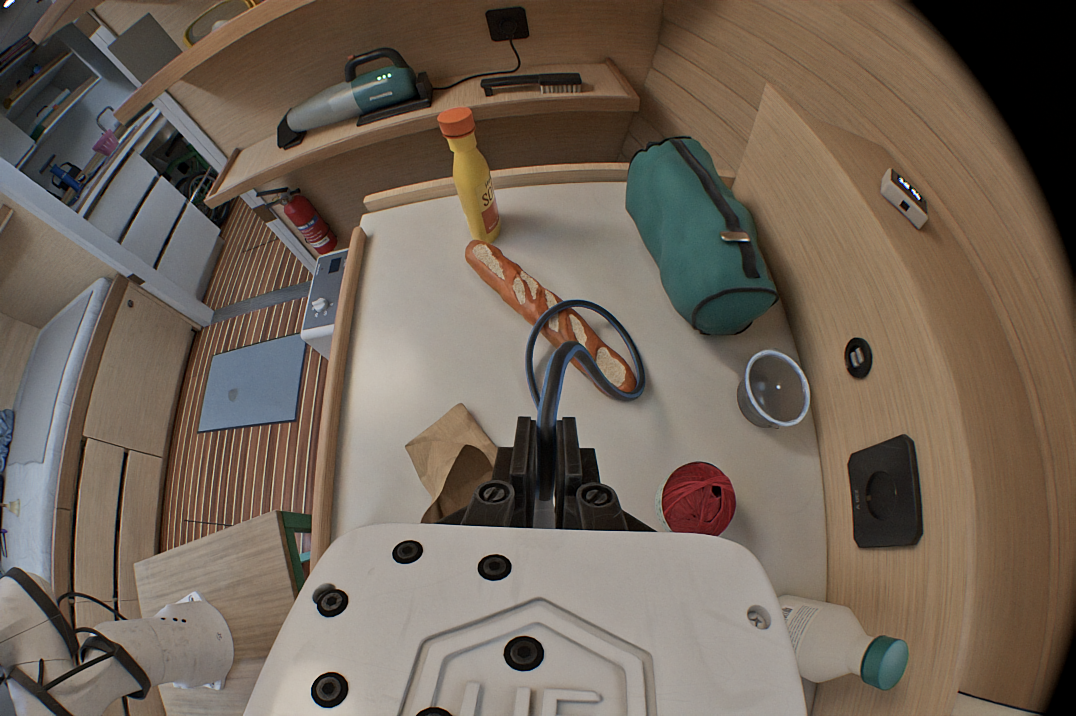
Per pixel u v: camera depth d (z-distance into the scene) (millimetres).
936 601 105
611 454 332
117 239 1095
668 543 68
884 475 180
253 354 1498
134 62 295
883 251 142
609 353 329
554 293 379
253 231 1756
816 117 239
